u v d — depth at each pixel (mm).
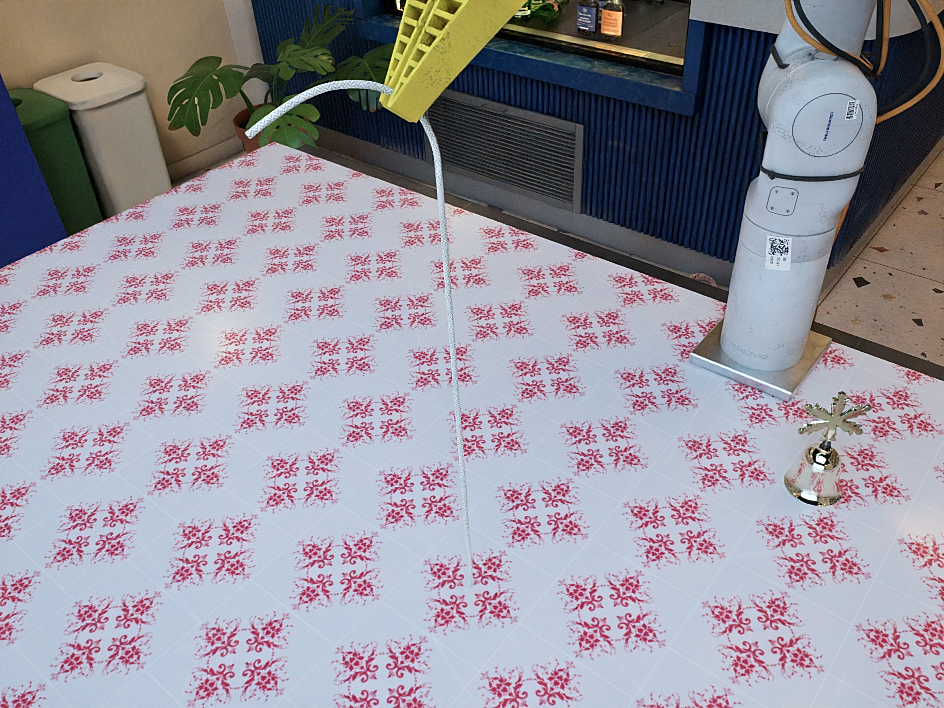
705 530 754
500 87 2672
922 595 692
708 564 725
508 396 910
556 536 756
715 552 735
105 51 2870
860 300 2454
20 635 699
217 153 3380
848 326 2359
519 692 640
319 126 3414
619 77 2327
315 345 997
